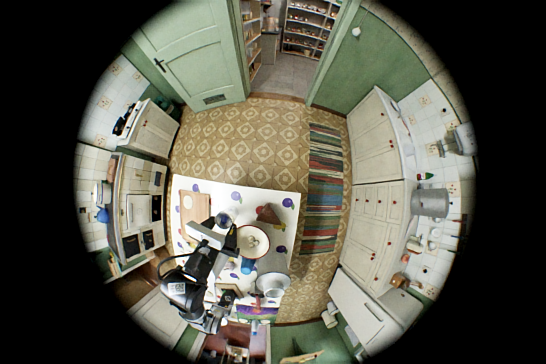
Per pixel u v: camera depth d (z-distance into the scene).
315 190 1.258
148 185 0.714
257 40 0.911
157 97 0.704
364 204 0.963
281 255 0.417
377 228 0.689
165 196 1.053
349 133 1.405
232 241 0.221
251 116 1.335
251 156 1.259
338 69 0.666
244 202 0.456
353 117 1.212
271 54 1.298
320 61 0.697
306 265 1.117
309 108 1.431
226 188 0.457
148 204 0.685
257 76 1.484
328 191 1.270
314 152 1.323
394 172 0.600
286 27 1.001
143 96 0.512
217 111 1.316
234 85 0.999
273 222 0.389
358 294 0.482
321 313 0.897
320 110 1.446
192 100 0.994
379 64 0.375
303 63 1.694
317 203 1.240
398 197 0.528
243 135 1.288
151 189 0.764
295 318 0.893
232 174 1.214
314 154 1.319
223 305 0.237
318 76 0.848
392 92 0.571
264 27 0.718
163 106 0.836
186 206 0.416
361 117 1.036
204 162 1.203
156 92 0.698
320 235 1.187
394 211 0.543
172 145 1.188
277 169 1.261
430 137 0.323
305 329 0.663
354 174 1.230
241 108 1.345
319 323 0.749
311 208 1.227
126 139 0.387
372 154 0.901
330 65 0.652
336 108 1.318
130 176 0.450
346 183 1.310
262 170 1.247
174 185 0.431
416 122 0.457
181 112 1.277
